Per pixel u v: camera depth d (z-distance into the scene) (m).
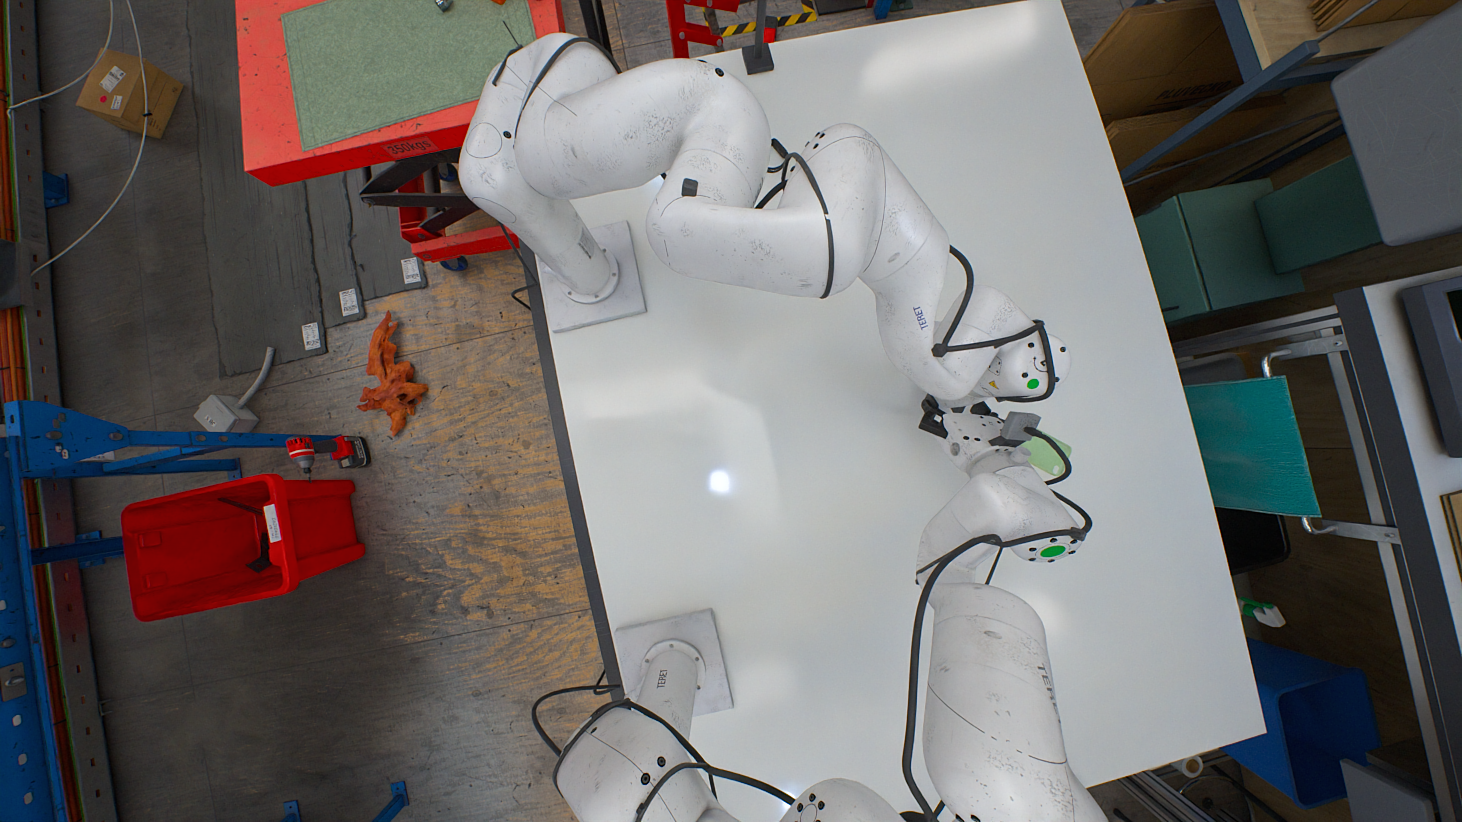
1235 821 1.251
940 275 0.326
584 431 0.691
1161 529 0.684
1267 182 0.891
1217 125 0.907
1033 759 0.198
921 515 0.684
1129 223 0.715
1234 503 0.701
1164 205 0.915
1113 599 0.677
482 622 1.374
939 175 0.718
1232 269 0.878
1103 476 0.689
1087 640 0.673
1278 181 0.979
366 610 1.375
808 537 0.682
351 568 1.383
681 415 0.692
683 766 0.300
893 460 0.689
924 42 0.734
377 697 1.358
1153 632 0.673
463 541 1.390
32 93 1.101
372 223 1.451
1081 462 0.690
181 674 1.359
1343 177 0.745
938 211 0.715
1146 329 0.704
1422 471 0.513
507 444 1.409
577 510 0.686
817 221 0.248
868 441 0.691
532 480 1.403
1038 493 0.408
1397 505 0.534
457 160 0.975
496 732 1.353
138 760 1.340
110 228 1.452
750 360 0.698
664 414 0.693
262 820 1.331
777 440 0.691
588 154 0.311
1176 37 0.784
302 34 0.828
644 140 0.302
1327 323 0.584
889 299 0.359
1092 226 0.714
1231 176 1.003
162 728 1.347
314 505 1.252
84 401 1.414
